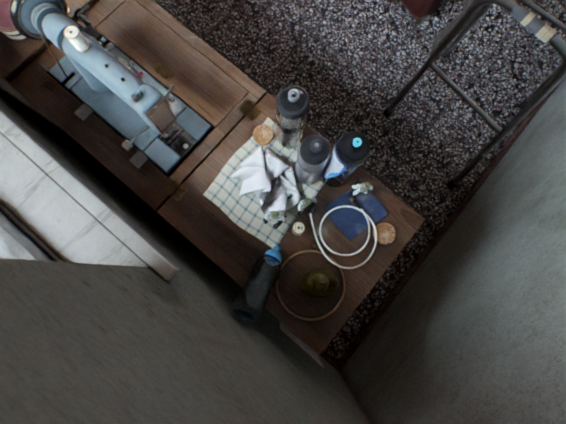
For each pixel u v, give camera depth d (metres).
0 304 0.247
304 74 1.854
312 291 0.879
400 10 1.933
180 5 1.912
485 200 1.500
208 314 0.671
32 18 0.819
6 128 0.683
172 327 0.464
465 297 1.056
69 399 0.218
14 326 0.238
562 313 0.688
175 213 0.945
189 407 0.318
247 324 0.883
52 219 0.654
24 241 0.613
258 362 0.640
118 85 0.792
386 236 0.932
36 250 0.617
